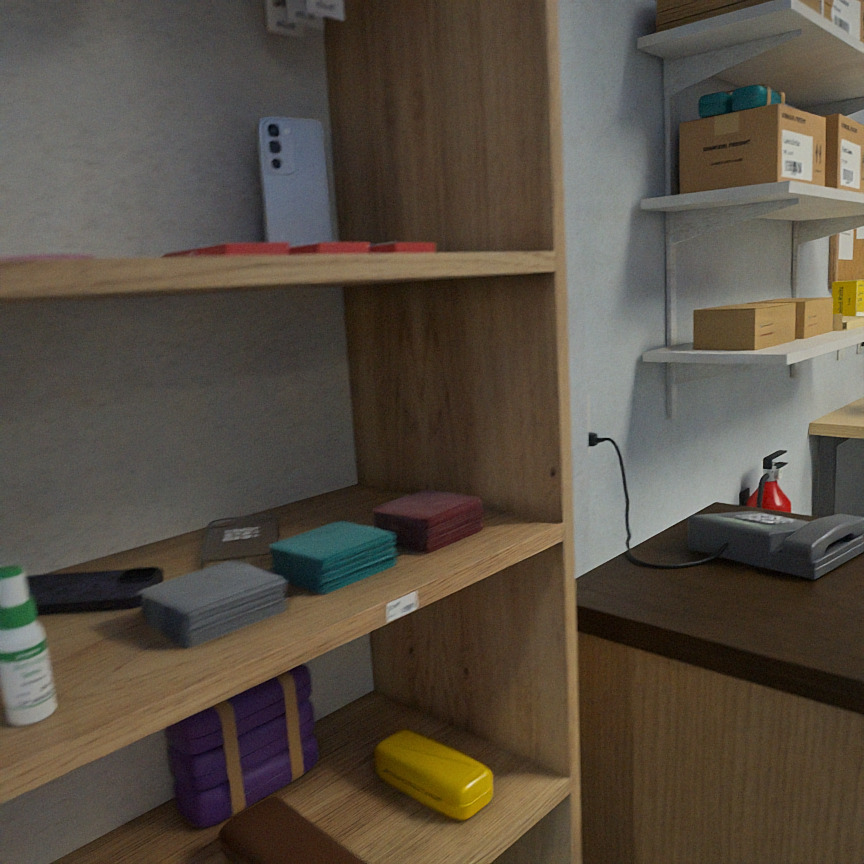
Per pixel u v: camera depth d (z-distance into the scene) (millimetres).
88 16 749
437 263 657
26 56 712
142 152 800
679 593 1048
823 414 2503
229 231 881
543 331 803
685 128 1552
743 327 1490
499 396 858
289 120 864
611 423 1550
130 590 674
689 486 1828
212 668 544
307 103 943
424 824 817
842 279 2490
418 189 888
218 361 884
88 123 758
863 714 801
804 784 892
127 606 657
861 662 834
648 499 1687
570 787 882
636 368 1604
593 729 1092
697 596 1035
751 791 940
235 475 912
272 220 867
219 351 884
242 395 911
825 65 1674
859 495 2886
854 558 1132
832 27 1443
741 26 1378
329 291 991
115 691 518
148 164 806
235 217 885
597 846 1122
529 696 902
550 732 889
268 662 563
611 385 1538
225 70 860
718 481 1946
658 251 1633
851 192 1593
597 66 1417
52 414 756
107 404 795
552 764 895
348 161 959
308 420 983
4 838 752
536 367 817
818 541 1071
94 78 759
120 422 807
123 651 578
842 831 870
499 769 903
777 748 908
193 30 829
